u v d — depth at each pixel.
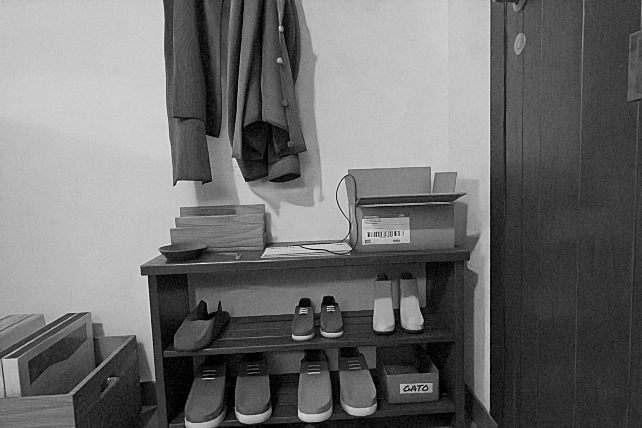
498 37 0.916
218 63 1.151
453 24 1.185
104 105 1.199
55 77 1.185
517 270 0.883
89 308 1.250
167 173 1.226
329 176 1.251
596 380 0.653
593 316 0.653
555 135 0.732
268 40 1.052
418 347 1.250
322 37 1.213
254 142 1.113
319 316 1.217
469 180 1.116
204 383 1.083
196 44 1.095
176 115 1.054
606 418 0.634
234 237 1.115
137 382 1.226
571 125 0.688
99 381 1.005
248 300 1.273
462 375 1.045
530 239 0.827
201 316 1.139
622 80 0.576
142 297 1.255
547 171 0.760
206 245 1.059
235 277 1.264
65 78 1.187
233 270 0.981
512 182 0.889
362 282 1.286
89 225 1.228
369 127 1.244
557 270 0.742
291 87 1.075
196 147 1.056
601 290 0.633
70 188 1.215
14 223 1.216
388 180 1.204
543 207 0.778
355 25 1.215
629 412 0.588
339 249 1.026
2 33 1.167
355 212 1.017
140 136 1.212
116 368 1.098
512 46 0.866
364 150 1.249
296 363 1.299
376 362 1.233
